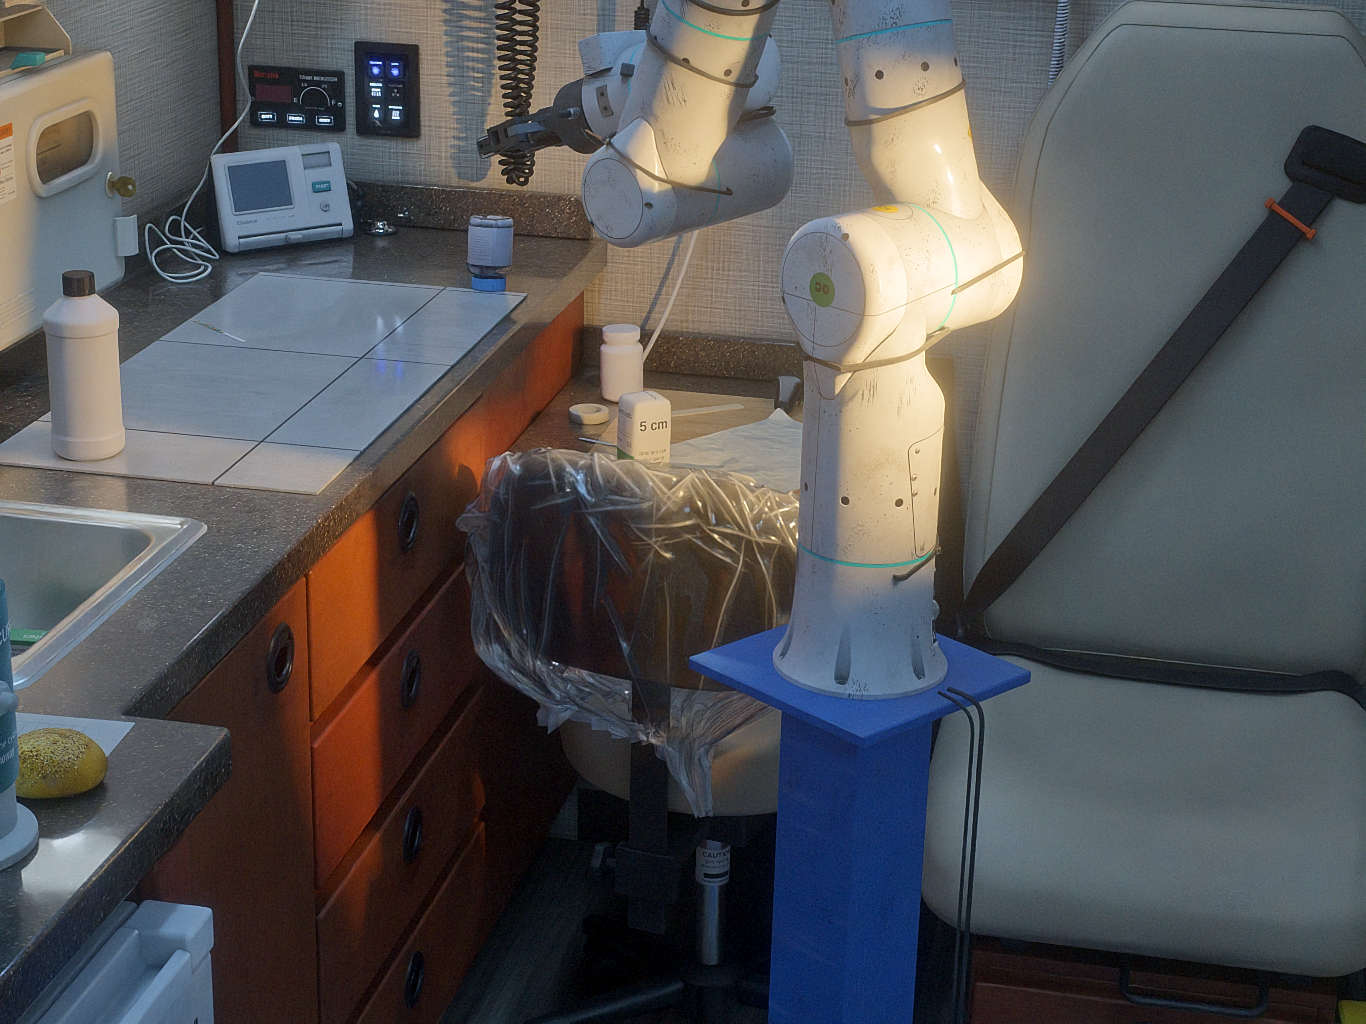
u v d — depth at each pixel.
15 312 2.550
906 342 2.098
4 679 1.616
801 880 2.316
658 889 2.787
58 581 2.265
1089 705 2.986
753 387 3.299
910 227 2.099
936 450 2.163
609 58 2.432
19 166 2.528
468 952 2.999
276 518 2.274
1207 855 2.664
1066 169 2.996
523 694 3.234
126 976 1.744
